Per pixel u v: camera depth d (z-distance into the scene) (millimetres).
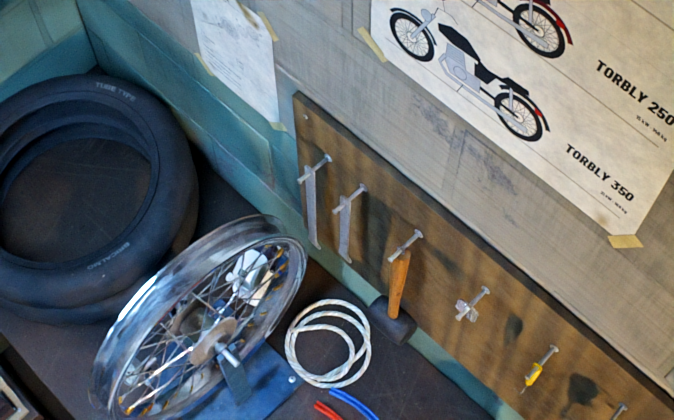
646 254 1033
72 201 2078
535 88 978
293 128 1585
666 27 759
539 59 937
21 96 1990
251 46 1467
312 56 1339
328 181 1582
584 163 1004
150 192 1885
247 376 1872
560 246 1175
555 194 1102
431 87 1141
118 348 1440
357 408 1840
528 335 1394
